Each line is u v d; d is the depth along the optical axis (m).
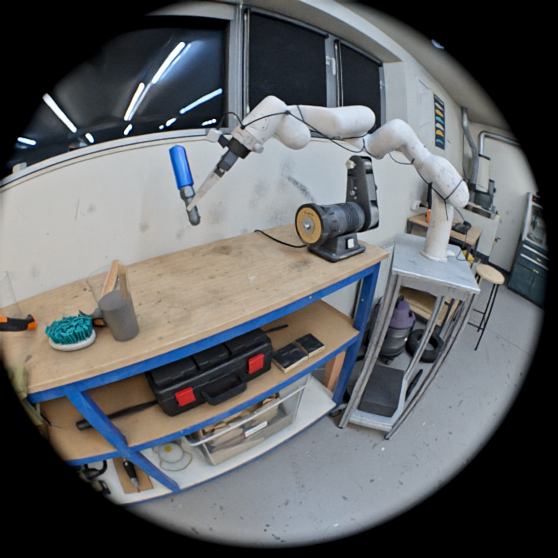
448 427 1.026
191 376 0.606
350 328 0.966
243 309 0.550
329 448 1.094
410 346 1.675
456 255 0.851
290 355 0.822
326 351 0.860
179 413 0.611
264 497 0.835
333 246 0.766
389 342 1.556
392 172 1.521
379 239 1.698
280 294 0.602
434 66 1.255
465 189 0.611
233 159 0.522
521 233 2.238
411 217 1.844
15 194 0.443
